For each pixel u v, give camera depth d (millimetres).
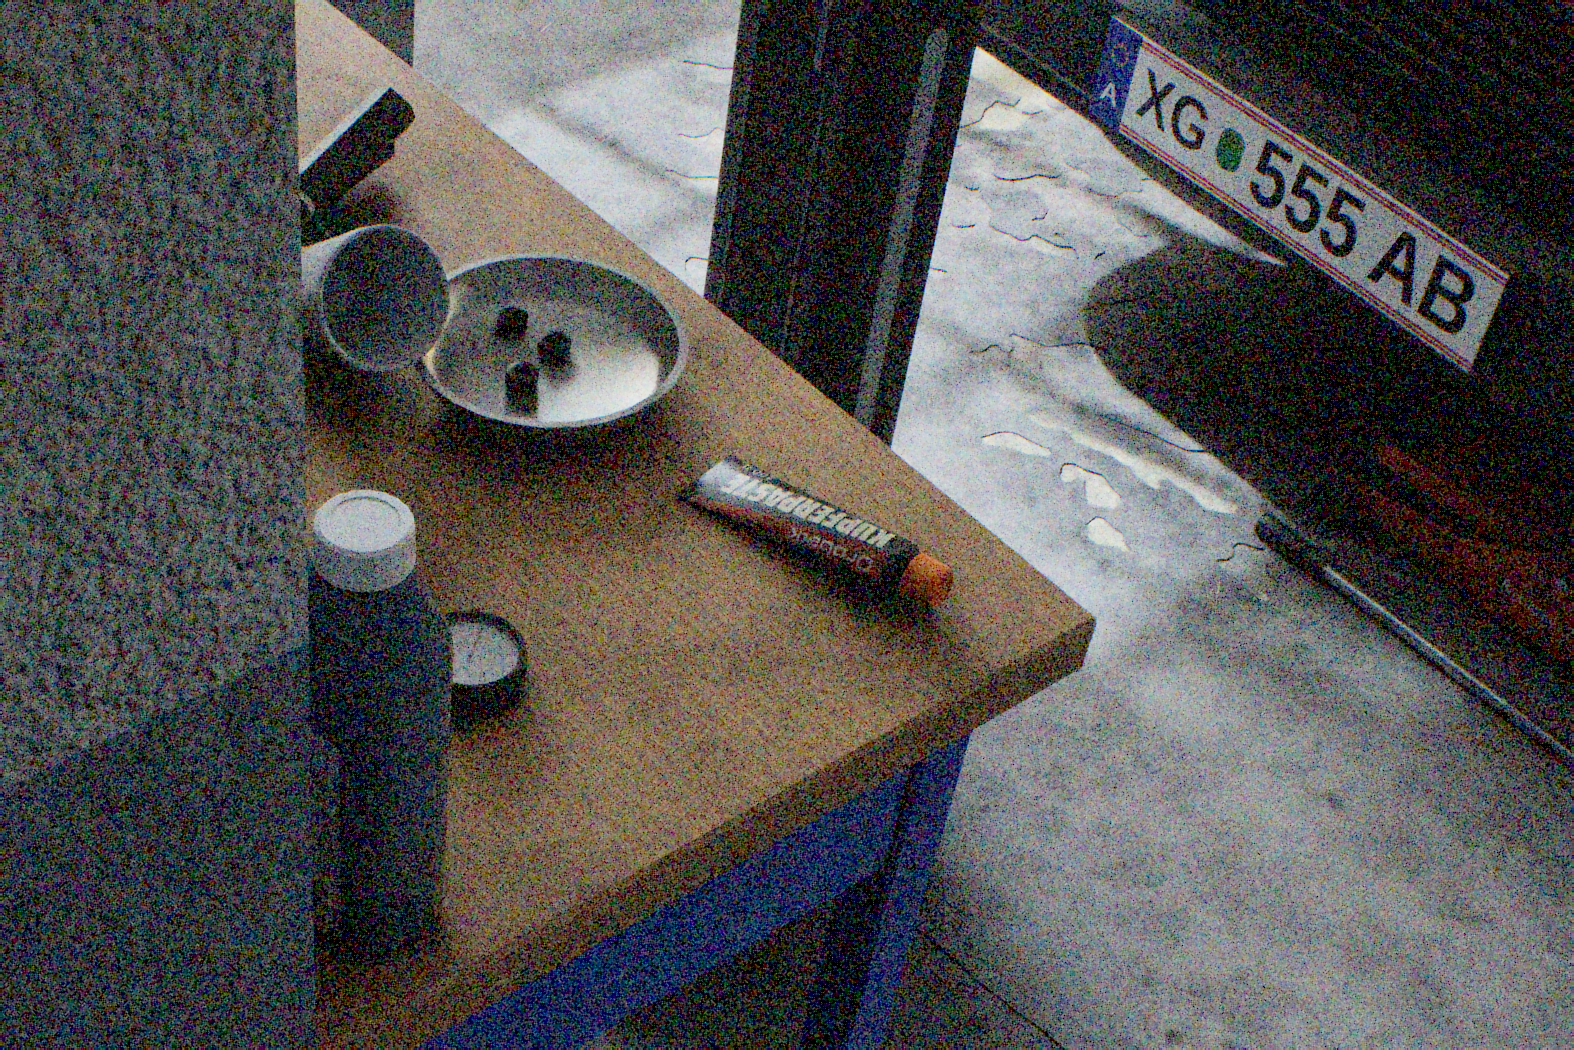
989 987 2234
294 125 608
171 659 722
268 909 847
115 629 698
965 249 2953
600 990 1271
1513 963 2281
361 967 1094
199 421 661
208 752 765
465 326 1372
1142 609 2562
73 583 673
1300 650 2535
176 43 566
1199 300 2914
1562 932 2308
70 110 561
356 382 1350
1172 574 2599
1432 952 2284
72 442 636
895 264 1916
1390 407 2807
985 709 1247
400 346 1319
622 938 1247
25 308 594
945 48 1760
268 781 795
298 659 761
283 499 705
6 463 626
